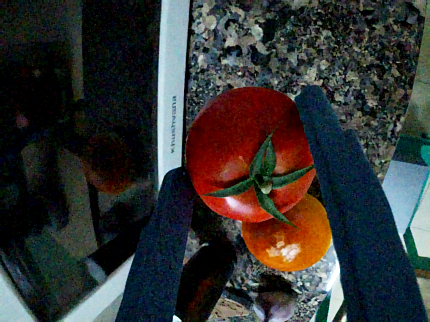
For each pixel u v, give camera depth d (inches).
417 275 8.68
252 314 14.03
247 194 4.04
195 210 12.94
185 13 8.38
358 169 2.09
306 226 8.28
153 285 3.30
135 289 3.20
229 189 3.86
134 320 2.79
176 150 10.51
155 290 3.26
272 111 3.69
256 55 8.81
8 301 4.37
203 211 12.70
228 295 13.75
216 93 10.11
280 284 12.06
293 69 8.38
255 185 4.04
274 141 3.61
